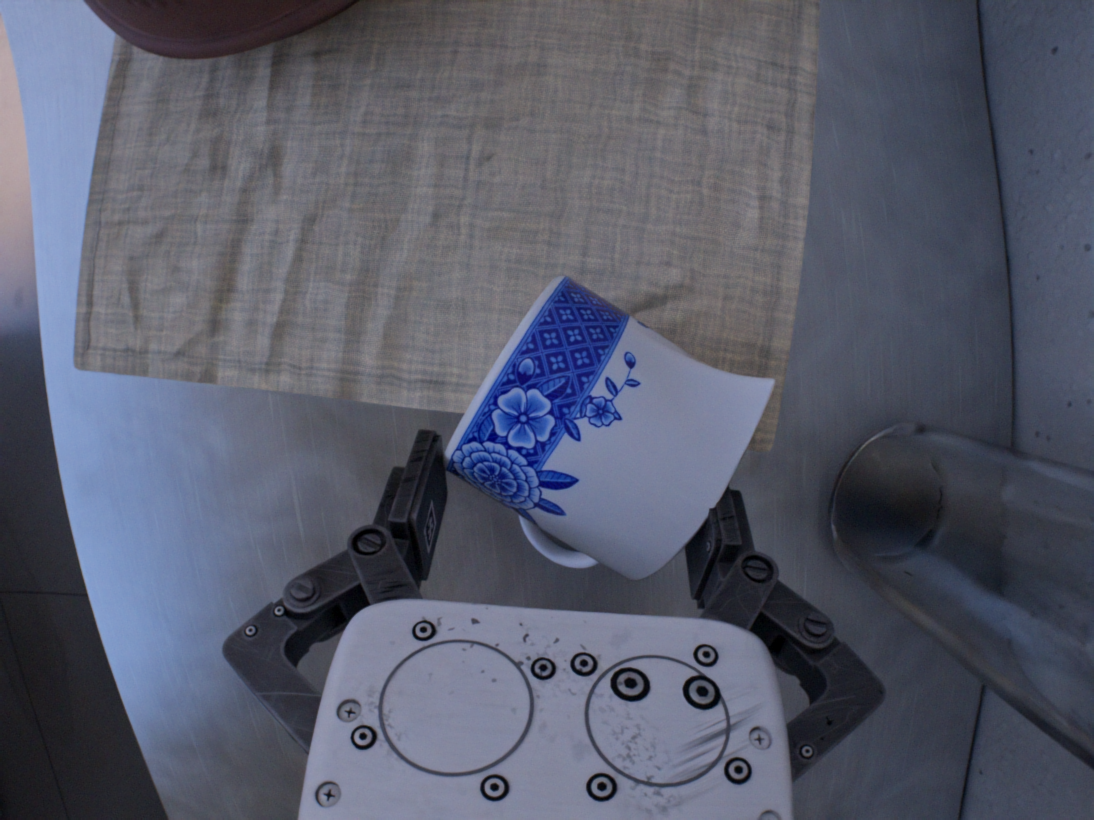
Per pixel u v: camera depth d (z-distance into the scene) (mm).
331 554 247
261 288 232
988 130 210
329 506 244
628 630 122
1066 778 200
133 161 226
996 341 224
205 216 228
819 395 230
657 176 221
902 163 215
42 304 237
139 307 235
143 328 236
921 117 212
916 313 224
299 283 231
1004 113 206
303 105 221
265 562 249
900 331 225
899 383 228
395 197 225
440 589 247
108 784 1315
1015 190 210
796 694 249
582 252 226
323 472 242
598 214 224
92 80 221
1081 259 181
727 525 153
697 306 227
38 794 1334
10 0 217
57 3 217
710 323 228
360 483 242
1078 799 196
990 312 222
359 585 144
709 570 157
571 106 218
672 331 229
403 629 120
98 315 236
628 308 228
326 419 239
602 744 99
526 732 101
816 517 237
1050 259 196
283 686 121
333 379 236
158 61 219
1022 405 226
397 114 221
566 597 245
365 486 242
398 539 156
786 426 233
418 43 216
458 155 222
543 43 215
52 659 1264
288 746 263
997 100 208
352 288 231
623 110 218
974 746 256
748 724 104
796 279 224
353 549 148
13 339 1146
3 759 1322
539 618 125
